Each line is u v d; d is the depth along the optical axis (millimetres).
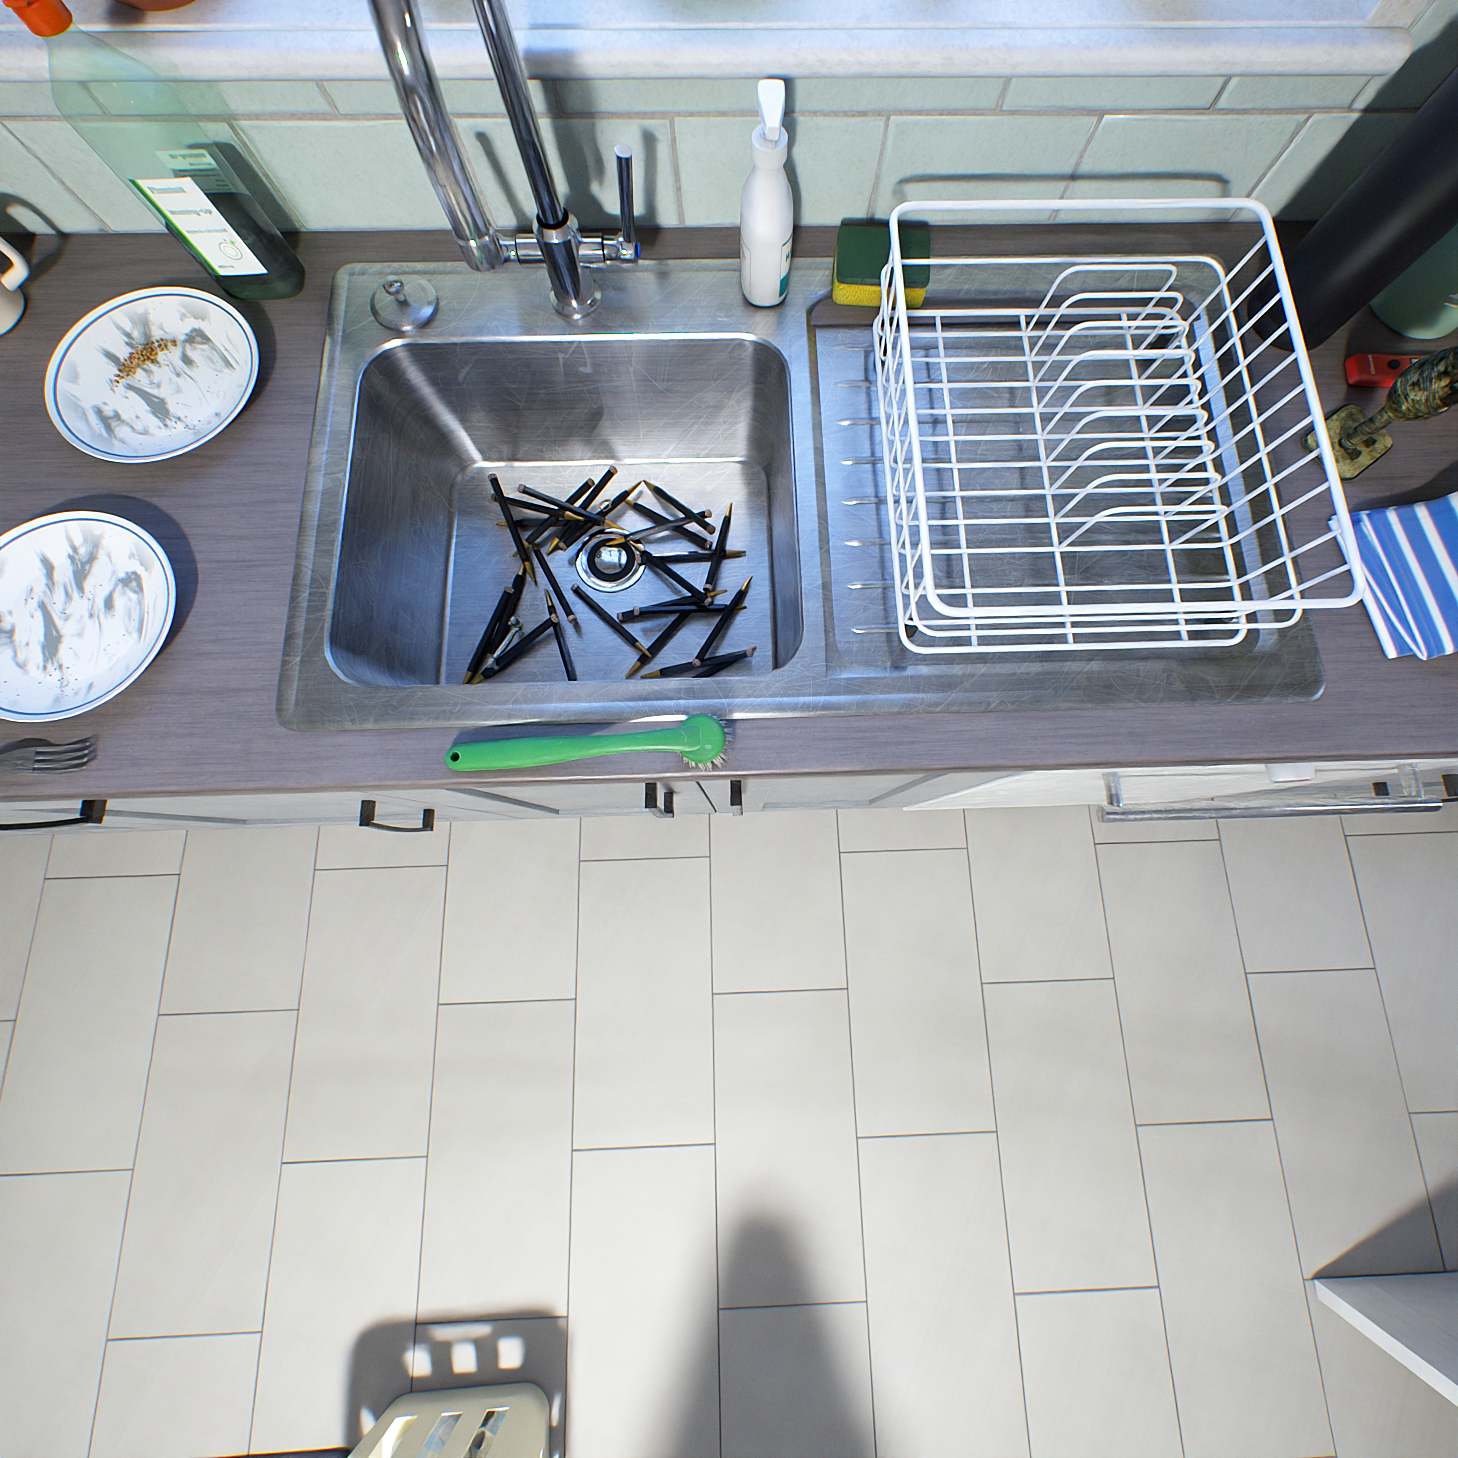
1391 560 573
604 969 1356
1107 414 507
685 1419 1187
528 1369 1200
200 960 1346
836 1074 1319
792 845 1419
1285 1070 1334
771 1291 1233
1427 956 1389
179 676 546
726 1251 1246
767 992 1351
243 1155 1269
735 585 766
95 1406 1177
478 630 748
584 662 742
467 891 1385
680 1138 1289
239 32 492
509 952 1360
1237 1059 1339
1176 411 508
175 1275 1223
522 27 500
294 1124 1282
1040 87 545
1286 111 571
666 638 742
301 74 501
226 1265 1228
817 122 567
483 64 499
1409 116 577
